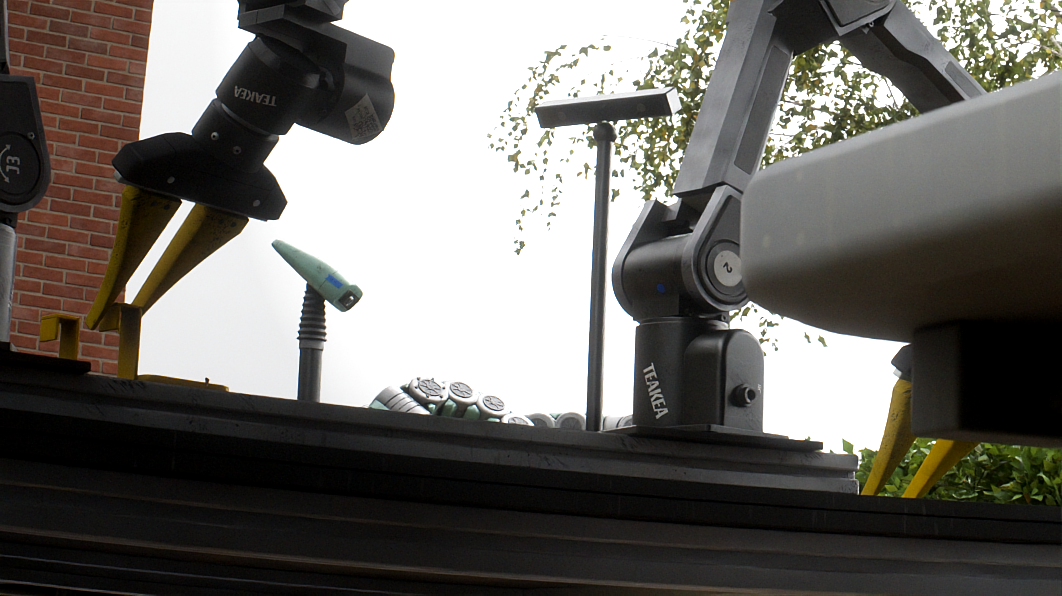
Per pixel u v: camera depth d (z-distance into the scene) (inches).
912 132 22.14
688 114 633.60
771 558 59.43
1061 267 21.49
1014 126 20.88
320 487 52.25
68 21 441.56
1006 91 21.18
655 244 62.37
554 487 55.65
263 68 60.20
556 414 202.62
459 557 54.14
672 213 63.87
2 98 51.27
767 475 59.69
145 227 60.42
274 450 51.81
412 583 96.39
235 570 92.00
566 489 55.90
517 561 54.97
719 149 63.59
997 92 21.30
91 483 49.44
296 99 60.75
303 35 62.03
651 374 60.60
